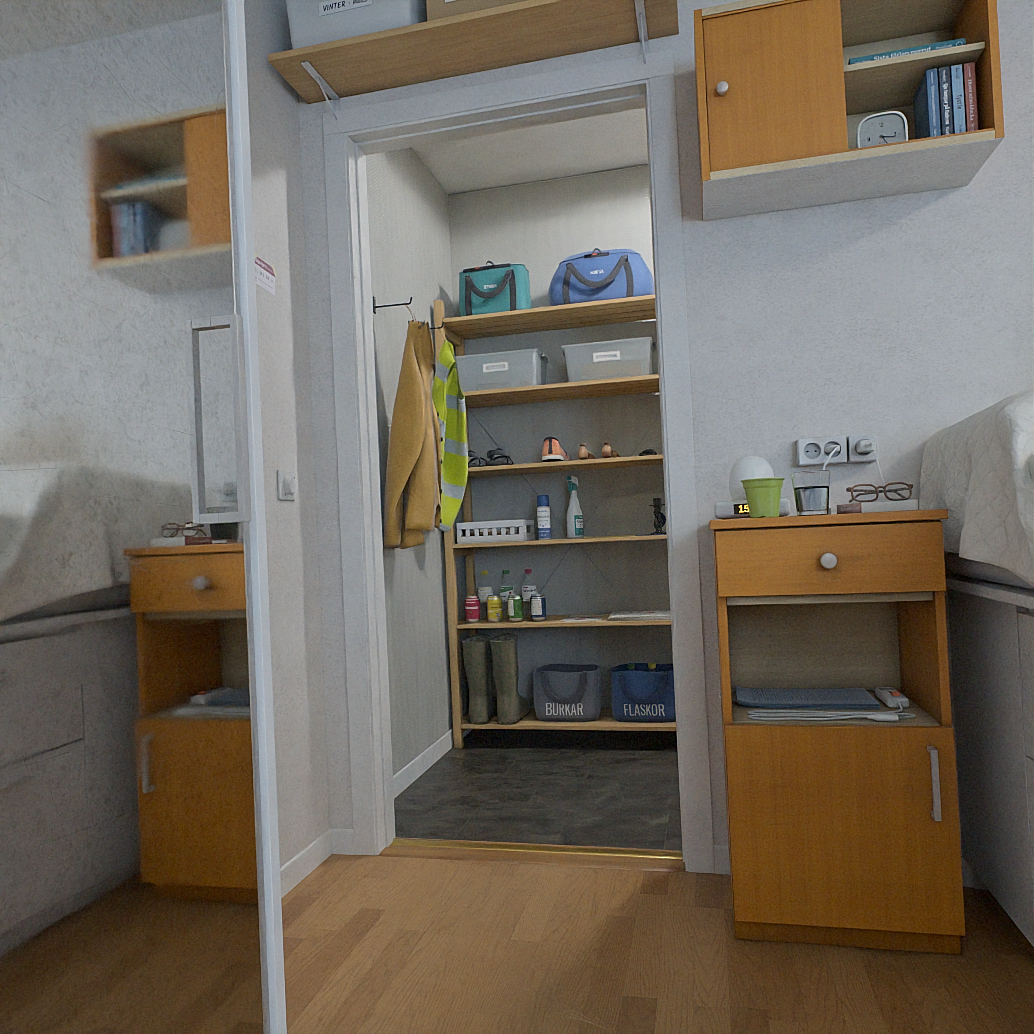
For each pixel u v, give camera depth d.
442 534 3.368
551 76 2.115
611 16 1.960
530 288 3.594
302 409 2.227
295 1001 1.531
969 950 1.598
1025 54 1.858
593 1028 1.405
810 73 1.747
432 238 3.435
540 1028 1.412
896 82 1.801
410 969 1.626
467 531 3.325
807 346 1.967
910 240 1.914
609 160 3.425
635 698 3.189
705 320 2.025
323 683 2.268
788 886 1.615
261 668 0.848
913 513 1.557
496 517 3.625
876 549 1.579
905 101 1.885
